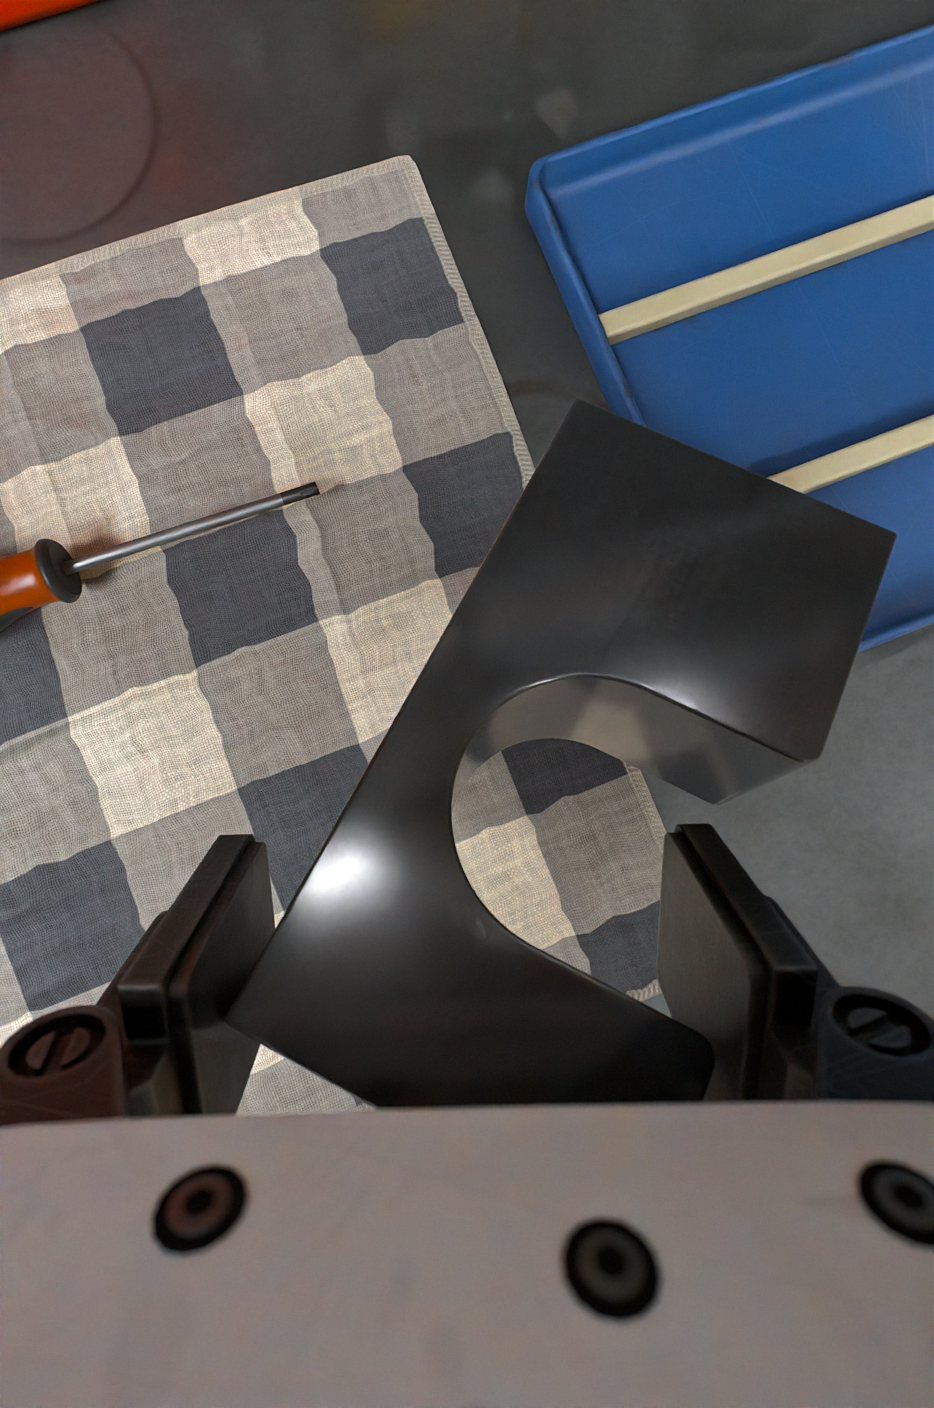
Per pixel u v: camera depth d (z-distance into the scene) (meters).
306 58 0.231
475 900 0.103
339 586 0.213
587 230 0.226
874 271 0.228
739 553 0.123
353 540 0.215
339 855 0.104
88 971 0.201
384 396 0.220
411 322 0.223
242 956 0.107
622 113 0.233
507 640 0.117
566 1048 0.097
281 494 0.200
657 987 0.206
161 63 0.229
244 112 0.228
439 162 0.229
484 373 0.222
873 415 0.223
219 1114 0.096
